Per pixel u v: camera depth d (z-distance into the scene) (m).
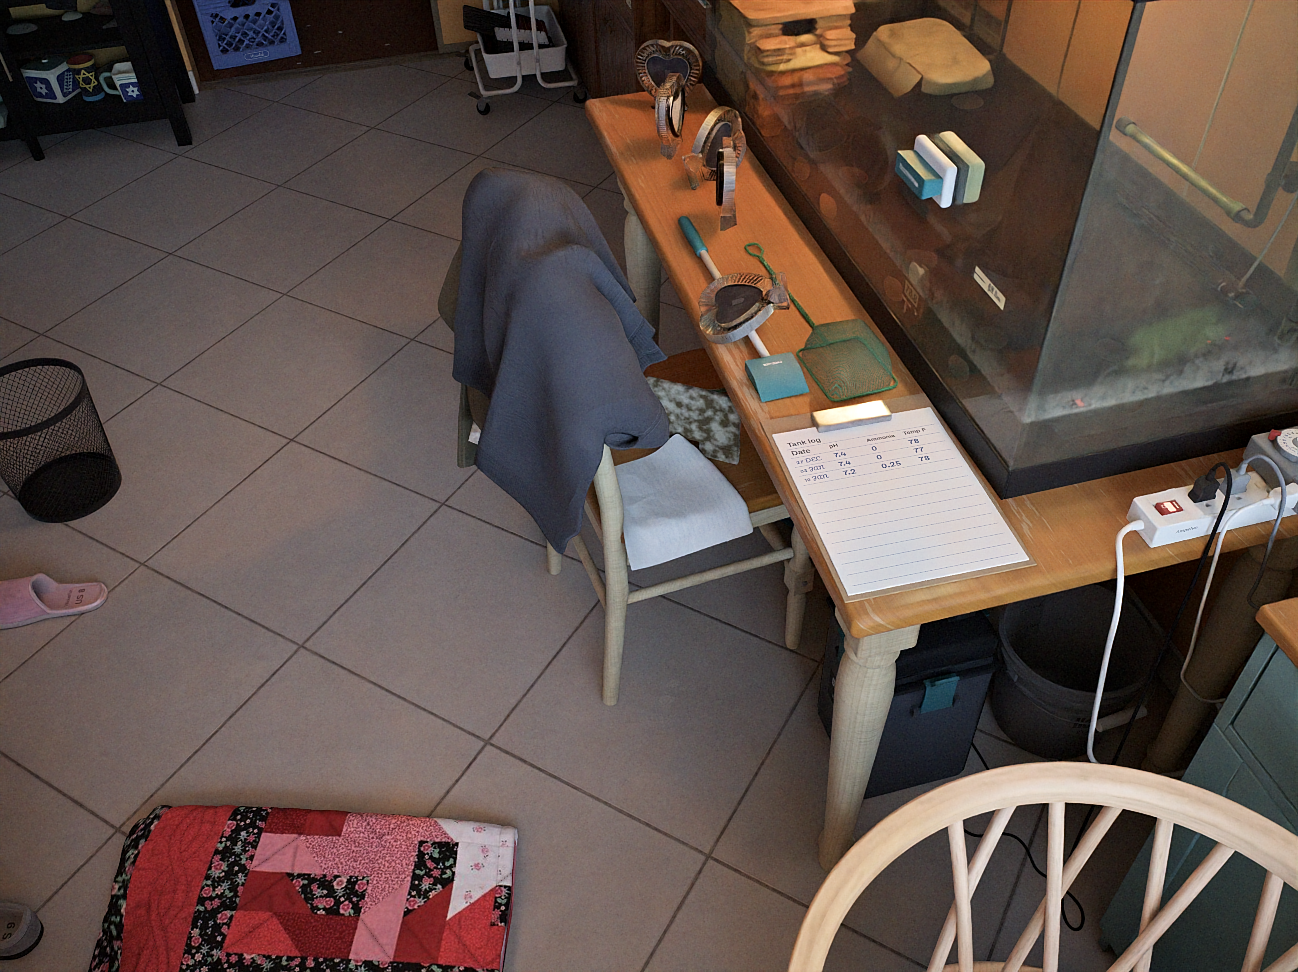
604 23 3.223
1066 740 1.873
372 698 2.066
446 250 3.195
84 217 3.396
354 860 1.774
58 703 2.079
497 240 1.477
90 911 1.781
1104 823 1.064
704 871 1.799
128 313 3.011
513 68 3.741
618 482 1.812
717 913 1.748
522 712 2.033
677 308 2.950
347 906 1.718
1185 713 1.737
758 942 1.712
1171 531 1.245
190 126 3.829
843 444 1.394
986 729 1.977
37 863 1.845
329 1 4.642
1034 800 1.042
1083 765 1.034
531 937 1.729
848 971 1.676
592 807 1.889
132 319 2.990
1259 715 1.197
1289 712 1.150
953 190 1.284
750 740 1.975
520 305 1.405
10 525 2.429
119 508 2.457
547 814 1.882
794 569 1.956
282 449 2.585
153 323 2.973
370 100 3.936
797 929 1.725
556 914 1.754
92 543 2.381
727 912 1.748
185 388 2.764
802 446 1.393
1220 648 1.612
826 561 1.255
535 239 1.450
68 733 2.030
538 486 1.584
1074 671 2.033
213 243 3.262
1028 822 1.844
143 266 3.182
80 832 1.884
